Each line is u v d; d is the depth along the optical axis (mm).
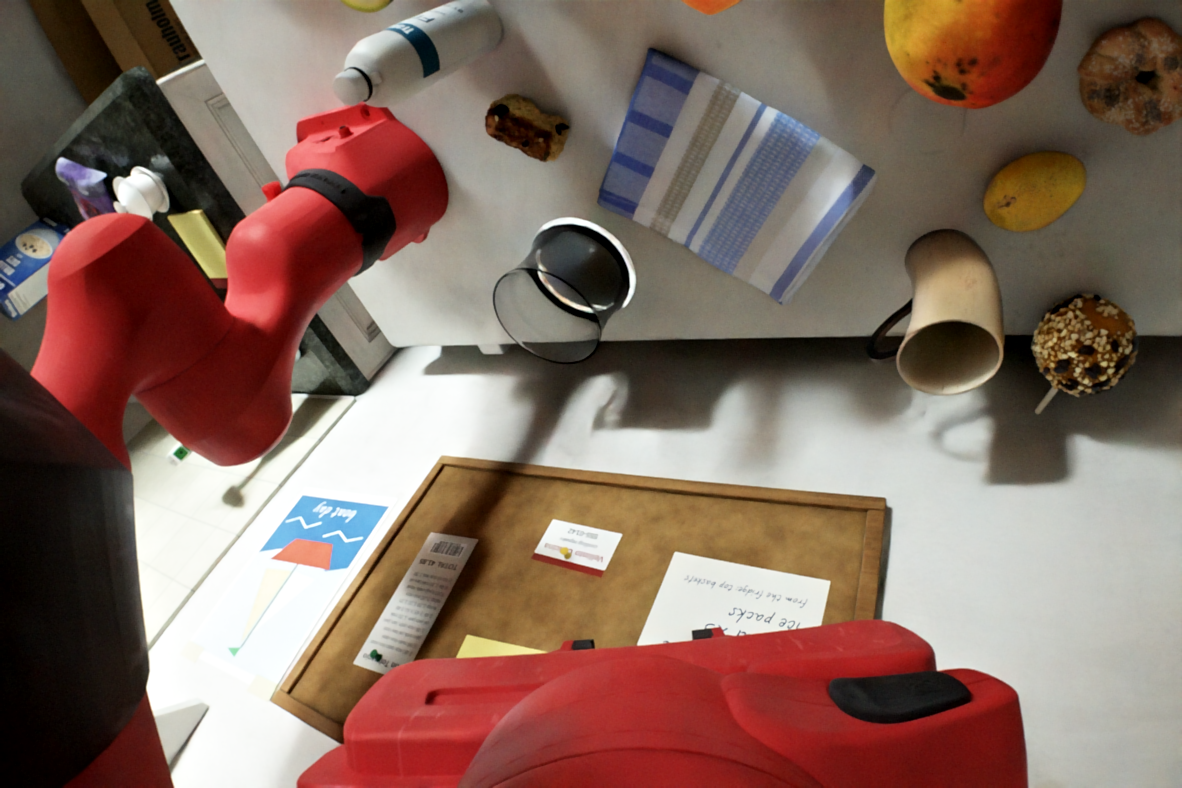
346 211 548
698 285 637
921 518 504
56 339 356
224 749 537
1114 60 326
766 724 96
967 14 285
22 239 927
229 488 906
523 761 86
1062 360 451
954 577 454
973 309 397
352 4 478
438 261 759
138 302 383
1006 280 499
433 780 147
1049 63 367
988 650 402
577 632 521
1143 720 321
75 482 52
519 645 529
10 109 1134
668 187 546
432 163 631
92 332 362
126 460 386
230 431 468
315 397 1044
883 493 537
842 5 397
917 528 498
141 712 60
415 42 409
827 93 448
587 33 481
